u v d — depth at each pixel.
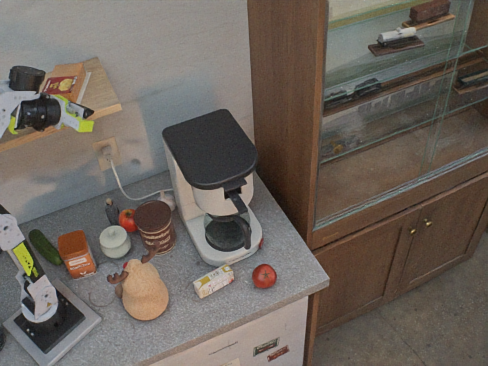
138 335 1.318
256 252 1.481
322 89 1.269
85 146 1.527
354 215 1.702
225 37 1.494
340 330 2.273
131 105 1.506
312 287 1.397
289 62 1.328
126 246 1.461
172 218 1.584
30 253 1.136
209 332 1.317
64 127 1.180
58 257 1.454
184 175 1.243
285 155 1.588
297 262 1.450
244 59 1.575
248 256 1.461
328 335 2.260
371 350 2.196
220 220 1.367
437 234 2.066
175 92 1.544
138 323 1.342
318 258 1.743
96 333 1.326
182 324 1.335
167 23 1.384
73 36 1.289
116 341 1.308
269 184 1.831
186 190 1.432
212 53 1.511
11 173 1.469
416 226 1.917
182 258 1.480
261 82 1.560
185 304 1.376
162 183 1.687
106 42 1.342
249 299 1.377
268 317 1.424
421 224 1.922
